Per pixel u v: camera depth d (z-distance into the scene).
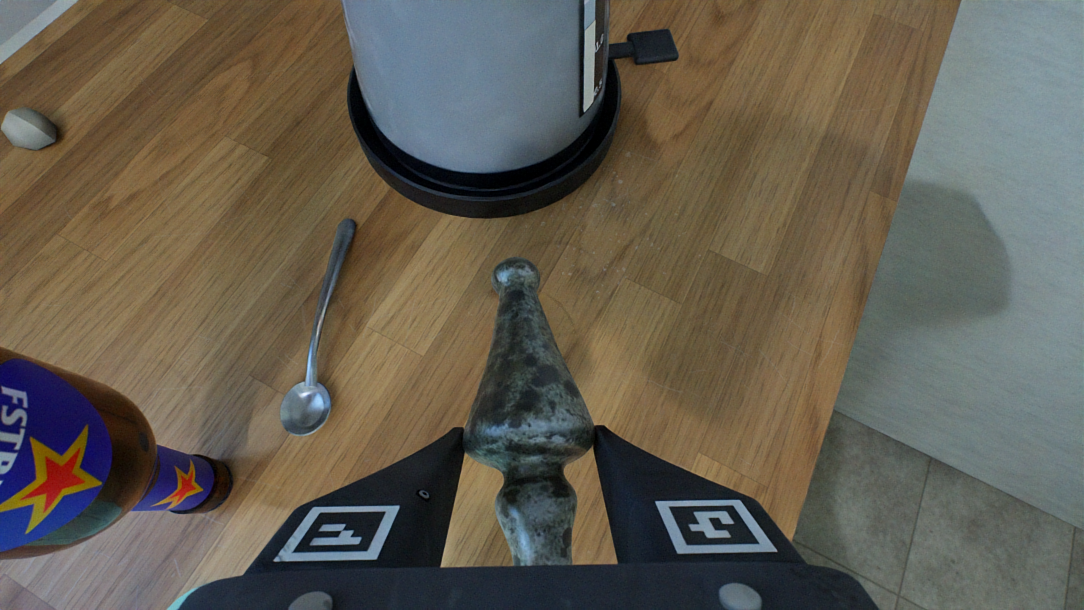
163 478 0.227
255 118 0.376
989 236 0.659
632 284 0.336
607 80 0.374
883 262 0.780
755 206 0.360
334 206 0.351
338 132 0.373
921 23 0.430
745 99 0.395
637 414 0.306
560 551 0.154
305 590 0.080
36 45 0.395
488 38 0.247
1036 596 1.104
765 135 0.383
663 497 0.117
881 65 0.411
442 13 0.235
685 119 0.386
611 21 0.421
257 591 0.080
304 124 0.375
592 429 0.170
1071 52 0.467
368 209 0.351
